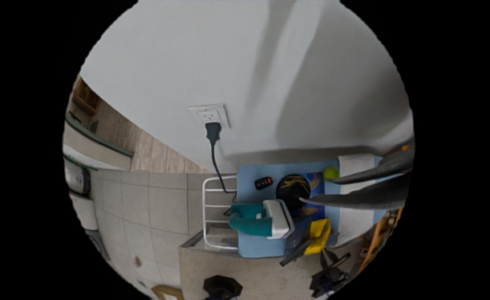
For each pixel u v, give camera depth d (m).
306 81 0.237
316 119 0.380
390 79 0.158
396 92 0.184
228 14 0.123
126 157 1.452
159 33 0.133
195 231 1.315
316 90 0.259
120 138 1.630
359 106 0.293
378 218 0.458
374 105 0.273
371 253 0.604
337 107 0.312
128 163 1.483
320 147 0.650
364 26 0.078
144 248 1.250
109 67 0.156
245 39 0.162
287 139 0.537
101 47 0.102
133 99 0.263
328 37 0.138
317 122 0.398
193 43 0.162
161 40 0.146
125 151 1.395
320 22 0.117
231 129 0.445
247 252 0.490
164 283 1.100
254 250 0.491
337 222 0.492
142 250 1.240
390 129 0.406
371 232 1.013
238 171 0.578
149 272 1.142
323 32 0.132
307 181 0.537
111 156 1.192
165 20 0.116
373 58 0.137
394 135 0.471
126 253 1.205
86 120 1.719
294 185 0.504
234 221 0.360
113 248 1.203
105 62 0.141
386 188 0.144
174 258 1.227
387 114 0.299
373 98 0.247
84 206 1.077
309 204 0.523
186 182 1.448
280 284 0.559
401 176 0.137
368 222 0.461
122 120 1.702
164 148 1.553
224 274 0.600
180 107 0.317
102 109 1.817
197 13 0.117
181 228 1.325
